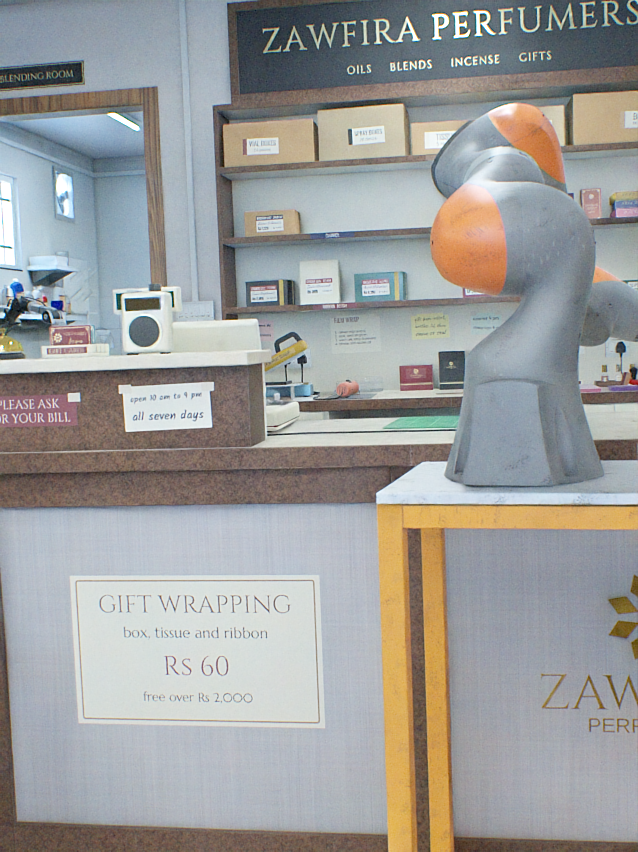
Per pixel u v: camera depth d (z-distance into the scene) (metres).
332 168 4.263
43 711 2.224
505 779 2.087
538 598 2.047
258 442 2.143
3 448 2.158
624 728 2.043
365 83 4.367
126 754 2.203
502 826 2.095
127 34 4.519
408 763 1.600
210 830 2.179
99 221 8.477
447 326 4.397
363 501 2.065
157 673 2.178
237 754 2.167
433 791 1.949
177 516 2.144
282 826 2.165
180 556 2.150
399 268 4.407
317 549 2.106
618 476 1.653
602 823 2.065
